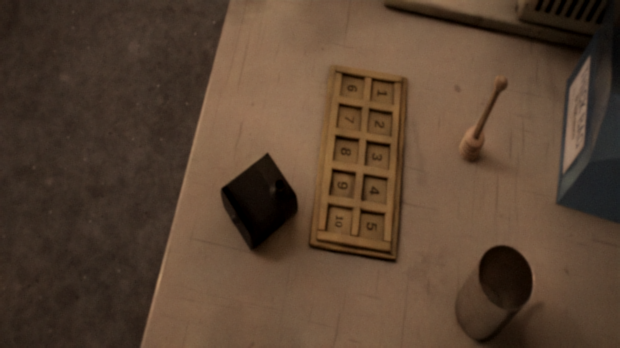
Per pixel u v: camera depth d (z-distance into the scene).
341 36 0.705
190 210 0.617
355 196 0.620
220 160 0.639
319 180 0.630
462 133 0.667
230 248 0.604
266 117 0.661
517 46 0.714
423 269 0.607
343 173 0.634
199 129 0.651
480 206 0.636
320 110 0.668
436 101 0.680
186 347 0.567
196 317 0.578
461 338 0.584
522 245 0.622
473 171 0.650
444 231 0.623
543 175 0.653
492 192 0.642
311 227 0.611
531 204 0.640
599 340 0.590
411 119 0.670
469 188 0.643
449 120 0.672
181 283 0.589
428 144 0.659
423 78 0.690
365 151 0.641
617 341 0.591
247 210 0.576
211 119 0.656
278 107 0.666
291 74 0.683
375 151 0.646
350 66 0.691
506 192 0.643
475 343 0.583
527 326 0.591
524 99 0.687
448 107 0.678
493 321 0.538
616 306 0.604
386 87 0.676
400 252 0.612
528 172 0.653
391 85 0.677
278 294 0.590
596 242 0.628
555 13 0.680
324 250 0.609
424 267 0.608
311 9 0.717
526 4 0.681
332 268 0.602
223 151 0.643
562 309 0.600
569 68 0.706
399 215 0.627
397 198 0.627
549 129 0.674
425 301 0.595
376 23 0.715
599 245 0.627
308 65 0.688
